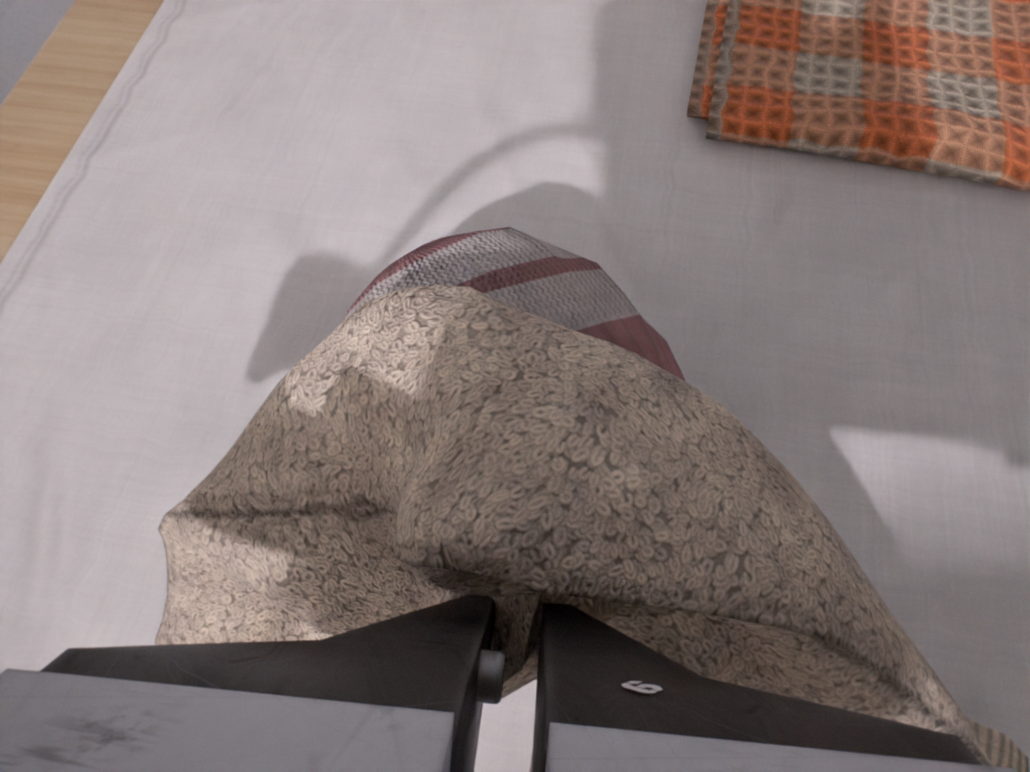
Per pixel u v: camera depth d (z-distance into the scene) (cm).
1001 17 26.1
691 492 10.8
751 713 7.3
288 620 16.3
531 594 11.0
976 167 23.0
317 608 13.0
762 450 12.3
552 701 7.2
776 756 6.2
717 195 23.8
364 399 12.1
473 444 10.4
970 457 19.5
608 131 25.2
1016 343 21.0
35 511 19.3
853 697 11.1
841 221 23.2
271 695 6.5
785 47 25.6
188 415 20.5
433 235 23.2
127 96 26.4
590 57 26.9
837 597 11.0
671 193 23.8
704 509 10.7
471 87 26.3
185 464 19.8
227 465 13.7
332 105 26.0
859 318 21.5
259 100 26.2
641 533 10.3
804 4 26.6
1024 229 22.9
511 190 24.0
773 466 12.1
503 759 16.4
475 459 10.3
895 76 24.8
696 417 11.7
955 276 22.1
